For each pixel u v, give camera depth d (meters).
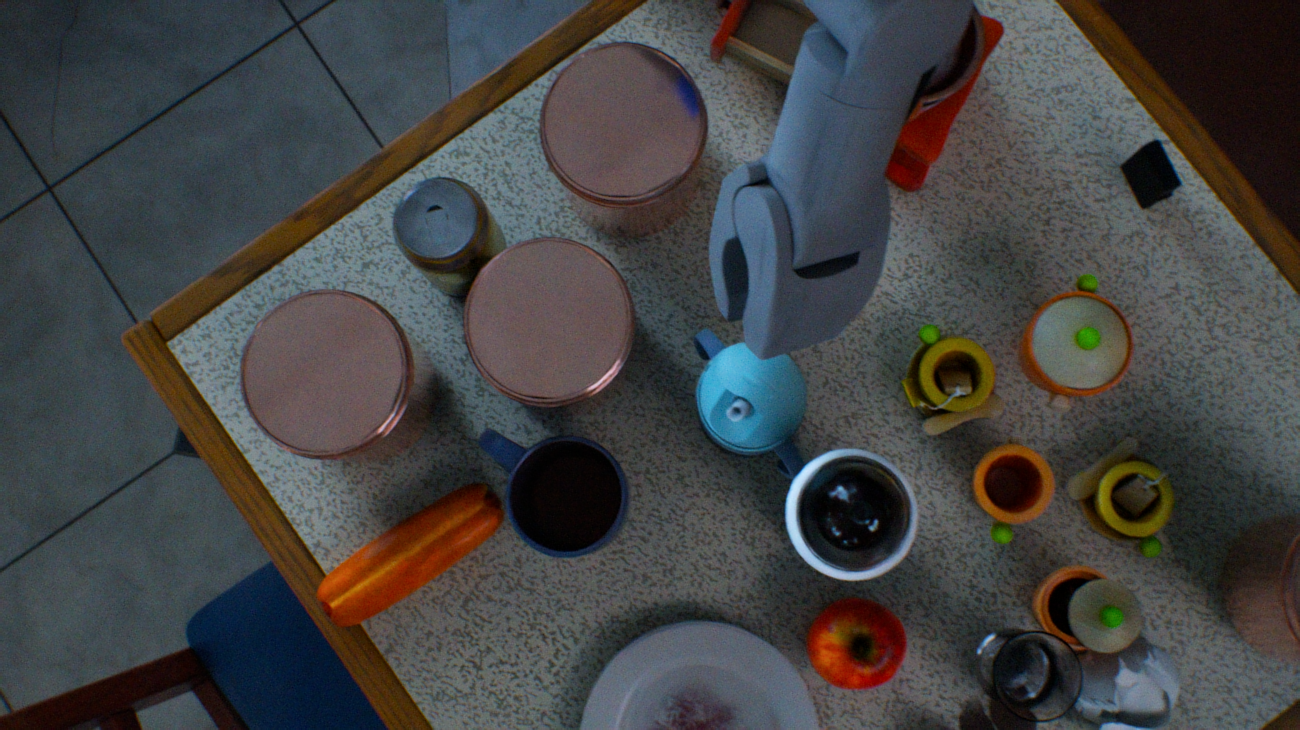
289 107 1.821
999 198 1.017
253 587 1.263
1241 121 1.290
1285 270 1.005
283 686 1.242
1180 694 0.965
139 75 1.832
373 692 0.979
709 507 0.991
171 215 1.805
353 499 0.998
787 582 0.983
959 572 0.981
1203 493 0.984
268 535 0.995
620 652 0.960
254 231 1.799
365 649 0.983
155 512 1.752
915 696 0.970
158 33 1.840
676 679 0.969
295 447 0.883
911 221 1.016
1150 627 0.972
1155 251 1.009
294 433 0.884
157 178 1.812
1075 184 1.017
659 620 0.981
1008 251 1.011
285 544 0.994
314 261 1.023
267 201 1.805
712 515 0.990
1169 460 0.988
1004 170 1.020
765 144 1.027
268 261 1.023
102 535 1.750
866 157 0.721
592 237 1.020
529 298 0.893
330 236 1.025
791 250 0.763
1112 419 0.993
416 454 1.001
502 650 0.981
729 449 0.920
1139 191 1.002
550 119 0.909
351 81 1.824
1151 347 0.999
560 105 0.910
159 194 1.809
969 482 0.989
